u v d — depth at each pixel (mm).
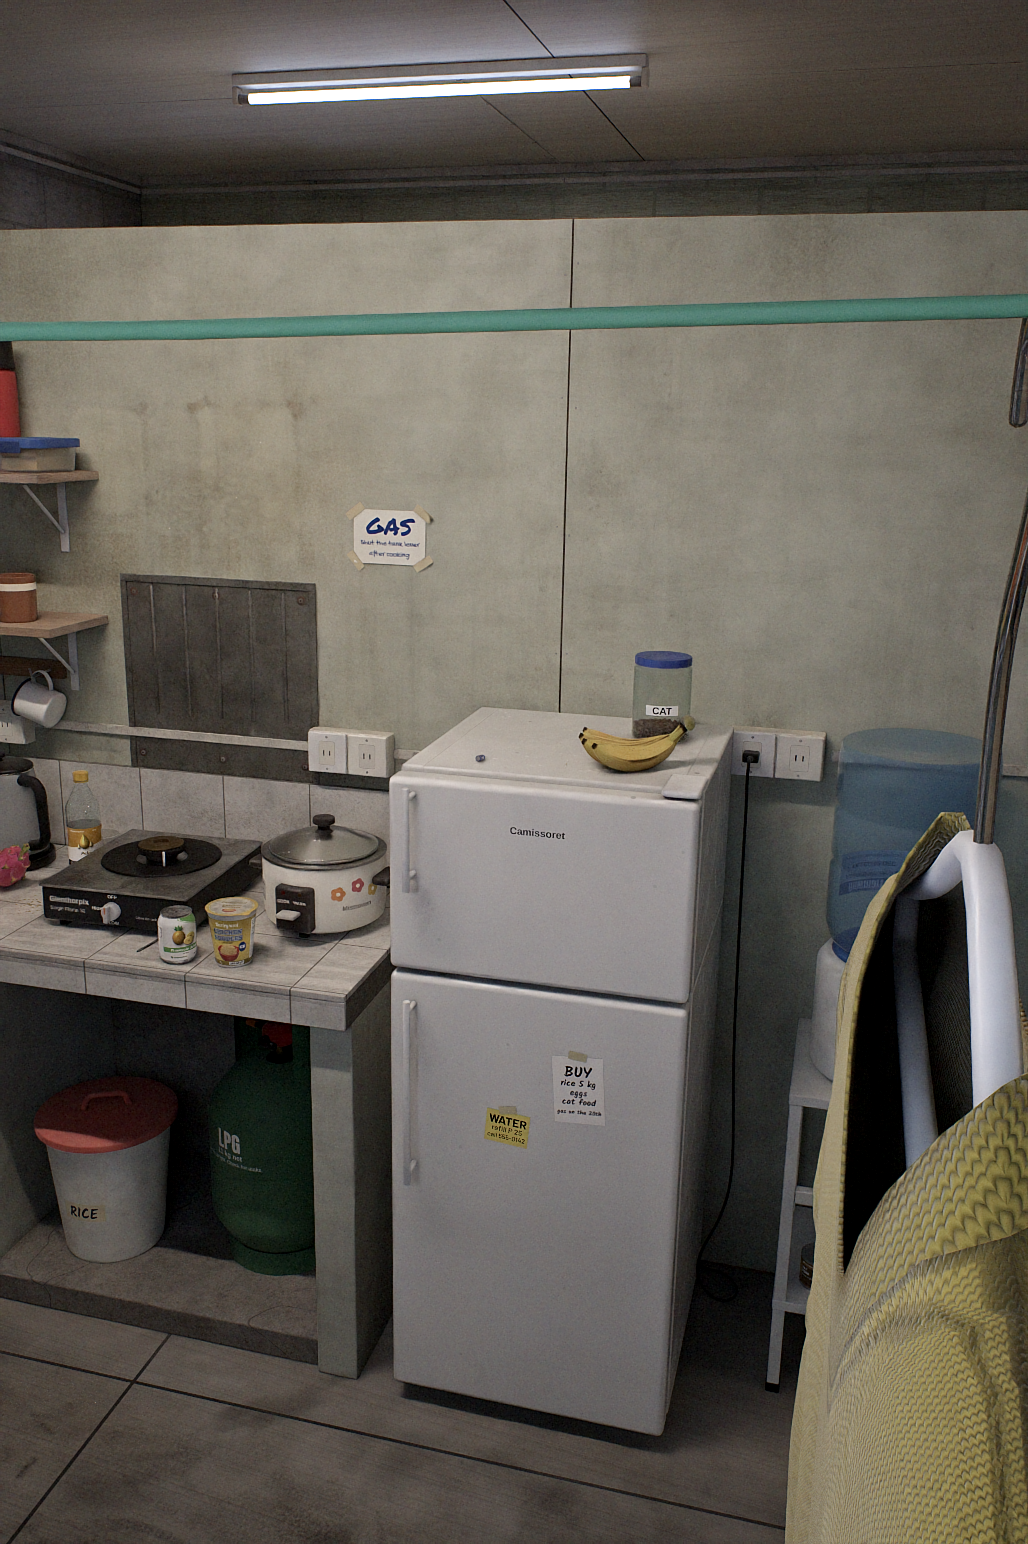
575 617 2501
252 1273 2639
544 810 2017
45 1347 2506
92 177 5133
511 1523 2128
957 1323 174
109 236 2552
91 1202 2604
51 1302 2609
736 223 2250
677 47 3414
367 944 2415
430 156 4924
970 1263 181
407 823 2037
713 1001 2512
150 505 2675
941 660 2345
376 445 2518
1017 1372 163
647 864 1995
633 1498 2182
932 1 3004
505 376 2420
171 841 2589
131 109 4245
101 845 2709
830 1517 206
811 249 2230
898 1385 178
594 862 2017
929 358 2225
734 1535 2113
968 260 2172
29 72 3796
